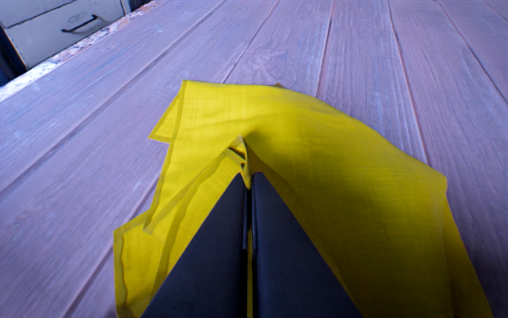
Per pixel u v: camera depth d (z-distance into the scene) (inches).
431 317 3.52
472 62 9.89
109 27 11.62
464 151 6.54
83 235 4.79
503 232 5.02
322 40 10.97
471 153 6.50
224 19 12.38
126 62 9.30
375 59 9.89
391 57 10.03
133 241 4.70
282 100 6.95
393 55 10.15
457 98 8.18
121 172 5.84
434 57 10.11
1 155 6.11
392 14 13.38
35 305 4.00
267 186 3.54
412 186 4.86
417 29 12.05
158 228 4.50
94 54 9.66
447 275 3.93
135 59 9.47
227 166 4.57
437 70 9.40
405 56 10.12
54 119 7.05
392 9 13.91
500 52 10.55
